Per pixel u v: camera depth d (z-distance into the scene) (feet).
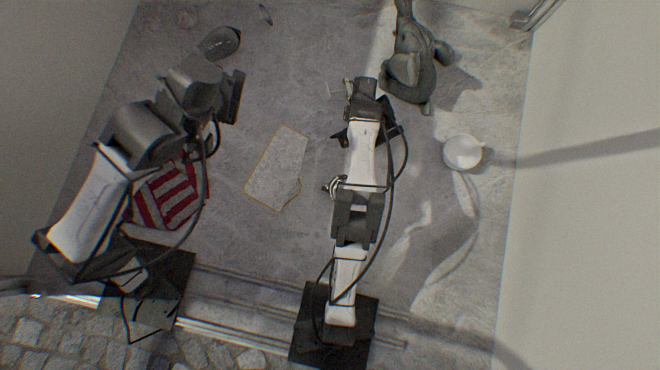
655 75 2.220
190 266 3.244
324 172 3.555
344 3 3.979
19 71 2.743
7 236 2.992
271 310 3.199
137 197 3.369
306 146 3.609
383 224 3.458
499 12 3.966
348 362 3.105
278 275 3.330
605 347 2.102
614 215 2.259
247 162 3.557
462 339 3.252
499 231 3.473
